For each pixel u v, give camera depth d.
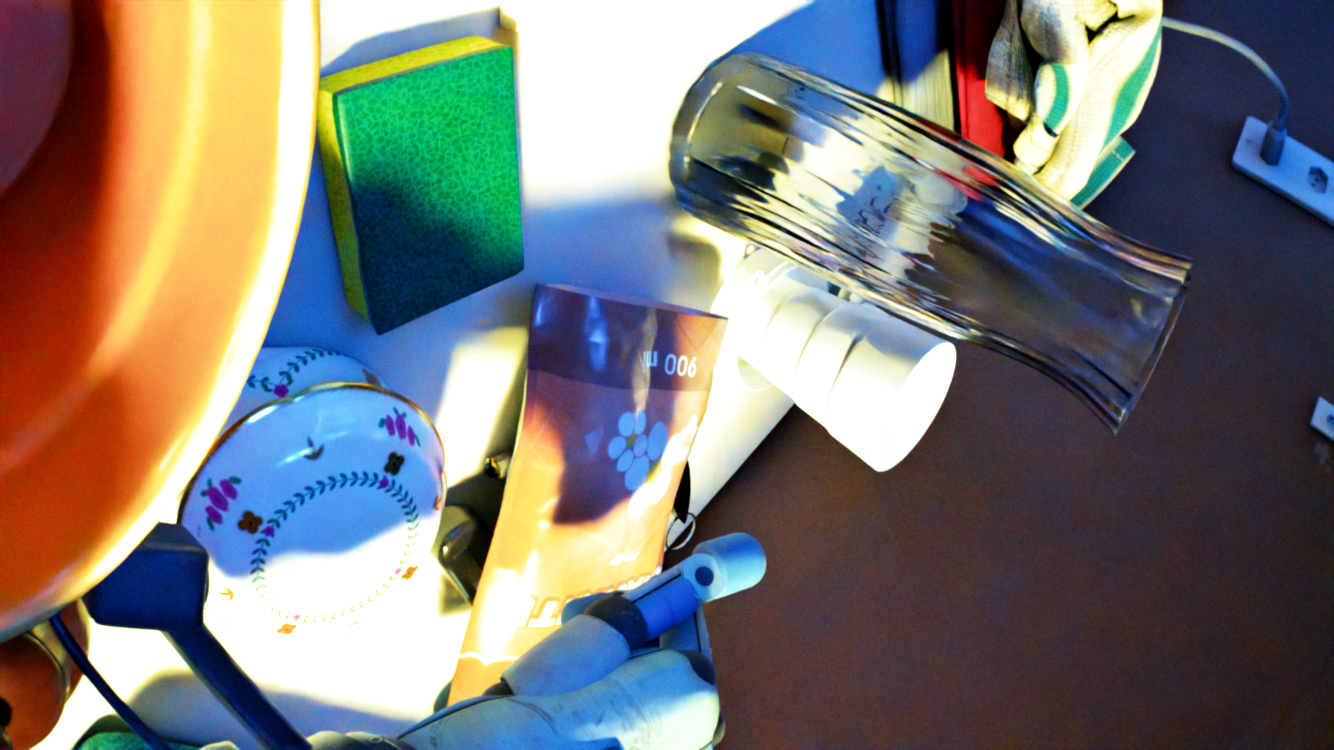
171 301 0.102
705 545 0.227
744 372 0.435
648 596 0.208
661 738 0.180
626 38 0.274
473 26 0.228
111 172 0.115
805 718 0.414
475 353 0.298
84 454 0.096
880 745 0.391
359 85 0.191
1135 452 0.426
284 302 0.228
